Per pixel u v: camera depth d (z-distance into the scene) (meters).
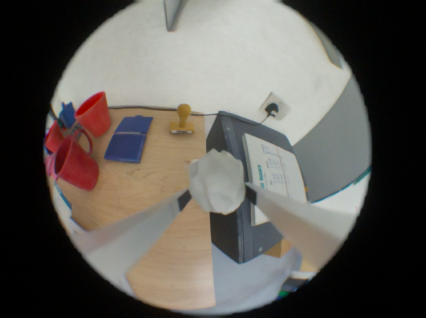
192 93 0.244
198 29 0.088
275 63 0.142
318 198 0.234
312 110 0.244
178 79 0.201
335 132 0.170
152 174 0.156
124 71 0.131
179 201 0.061
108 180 0.111
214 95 0.254
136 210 0.110
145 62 0.136
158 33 0.077
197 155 0.209
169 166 0.176
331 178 0.181
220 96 0.257
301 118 0.301
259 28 0.064
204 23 0.073
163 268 0.060
